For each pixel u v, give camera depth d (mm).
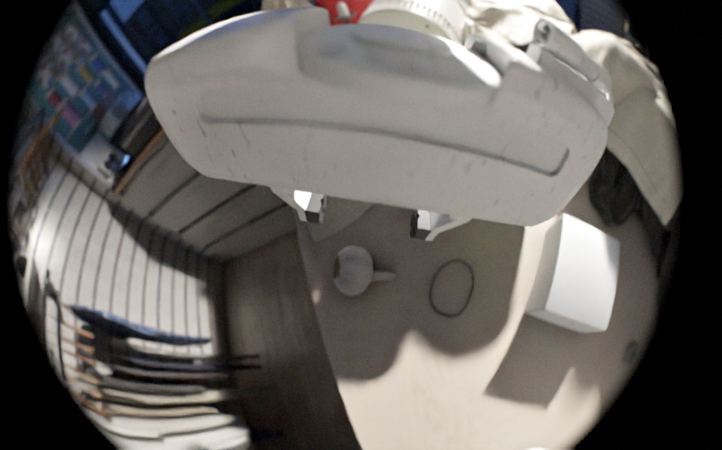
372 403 168
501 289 188
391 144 66
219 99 63
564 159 51
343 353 214
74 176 449
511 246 206
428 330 198
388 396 168
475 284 204
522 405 96
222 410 675
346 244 291
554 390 83
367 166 76
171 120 64
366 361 200
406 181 78
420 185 79
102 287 476
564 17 212
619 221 122
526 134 51
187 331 863
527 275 181
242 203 1009
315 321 1026
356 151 71
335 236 303
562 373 91
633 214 108
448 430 117
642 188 67
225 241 1203
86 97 456
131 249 754
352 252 233
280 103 63
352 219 306
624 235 113
